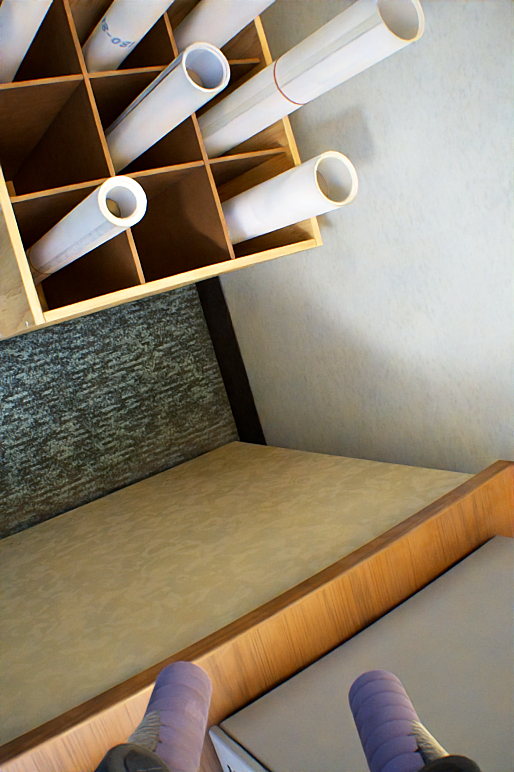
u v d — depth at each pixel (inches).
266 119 31.37
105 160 29.96
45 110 32.02
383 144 32.49
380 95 31.51
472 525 28.46
